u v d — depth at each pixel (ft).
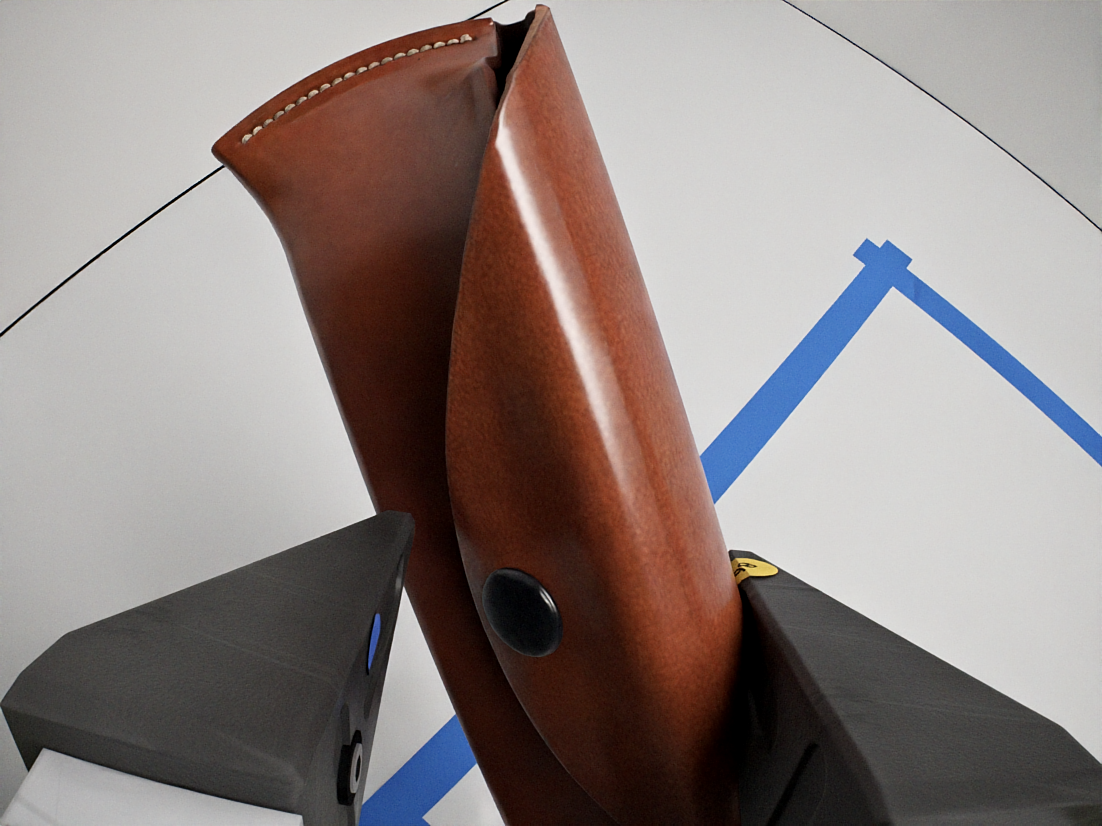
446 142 0.310
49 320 1.104
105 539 0.963
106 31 0.906
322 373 1.113
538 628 0.318
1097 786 0.185
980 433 1.187
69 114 0.947
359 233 0.336
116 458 1.018
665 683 0.290
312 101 0.353
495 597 0.328
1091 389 1.262
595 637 0.306
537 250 0.271
